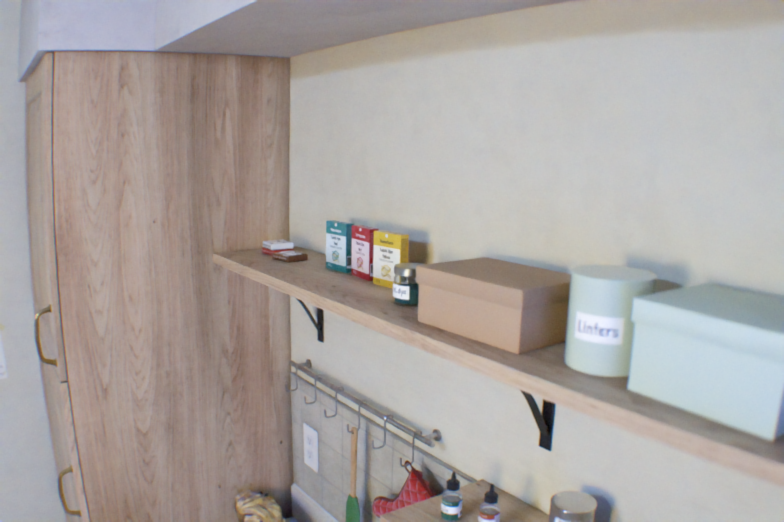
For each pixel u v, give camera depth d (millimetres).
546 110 959
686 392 614
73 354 1406
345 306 1050
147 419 1530
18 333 1908
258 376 1688
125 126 1401
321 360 1599
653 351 649
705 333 589
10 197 1838
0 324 1869
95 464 1465
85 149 1357
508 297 809
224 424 1651
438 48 1146
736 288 730
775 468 487
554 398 704
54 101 1299
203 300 1573
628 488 882
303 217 1610
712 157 742
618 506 898
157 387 1535
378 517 1336
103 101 1362
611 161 872
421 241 1238
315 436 1633
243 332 1646
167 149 1466
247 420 1687
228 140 1547
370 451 1433
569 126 927
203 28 1154
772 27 648
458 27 1097
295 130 1609
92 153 1368
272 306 1682
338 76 1427
